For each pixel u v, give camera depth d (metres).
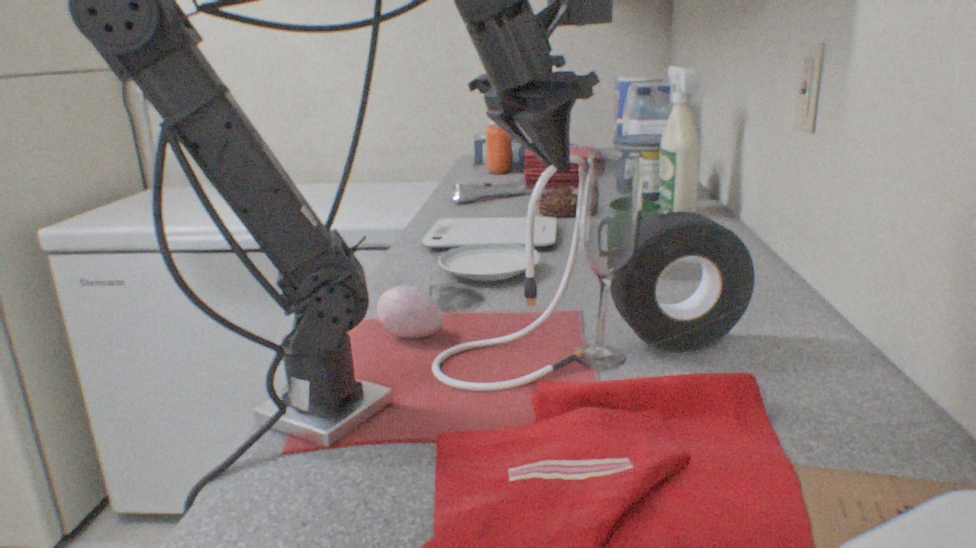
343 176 0.634
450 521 0.474
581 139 2.097
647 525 0.474
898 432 0.583
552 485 0.513
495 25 0.553
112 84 2.051
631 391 0.614
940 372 0.626
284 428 0.612
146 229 1.640
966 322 0.586
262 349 1.719
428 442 0.594
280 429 0.616
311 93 2.117
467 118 2.104
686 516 0.481
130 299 1.703
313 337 0.583
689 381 0.615
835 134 0.851
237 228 1.619
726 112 1.374
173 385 1.774
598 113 2.069
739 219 1.269
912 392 0.646
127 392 1.791
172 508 1.902
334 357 0.605
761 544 0.452
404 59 2.062
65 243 1.663
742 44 1.256
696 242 0.708
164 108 0.516
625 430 0.587
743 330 0.795
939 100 0.623
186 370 1.756
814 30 0.915
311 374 0.601
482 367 0.728
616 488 0.488
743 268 0.724
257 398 1.766
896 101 0.701
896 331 0.705
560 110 0.610
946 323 0.616
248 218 0.554
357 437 0.605
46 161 1.779
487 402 0.656
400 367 0.735
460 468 0.553
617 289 0.727
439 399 0.665
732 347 0.753
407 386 0.693
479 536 0.463
